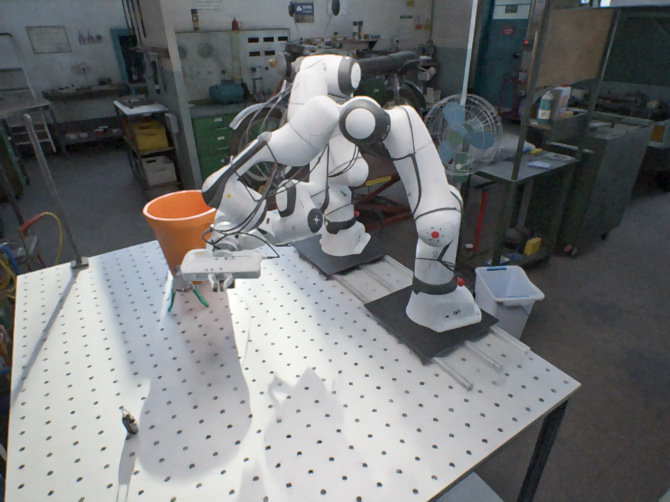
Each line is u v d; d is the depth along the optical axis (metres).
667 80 4.428
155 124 4.639
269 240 1.280
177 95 3.834
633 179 3.166
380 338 1.231
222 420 0.990
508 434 0.943
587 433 1.867
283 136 1.044
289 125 1.046
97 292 1.470
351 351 1.186
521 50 7.149
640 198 4.186
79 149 6.213
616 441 1.829
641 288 2.832
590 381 2.129
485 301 2.335
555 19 2.098
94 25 5.764
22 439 0.956
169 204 1.532
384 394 1.049
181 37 4.125
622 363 2.233
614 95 4.660
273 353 1.185
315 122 1.018
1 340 1.829
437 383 1.077
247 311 1.357
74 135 5.774
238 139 2.914
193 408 1.029
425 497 0.823
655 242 3.388
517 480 1.685
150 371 1.133
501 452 1.794
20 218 3.533
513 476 1.700
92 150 6.150
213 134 4.163
